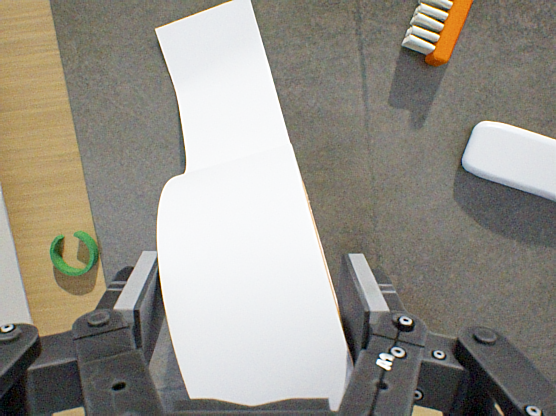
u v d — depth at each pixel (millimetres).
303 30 229
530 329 256
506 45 229
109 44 232
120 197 246
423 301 254
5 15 231
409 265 250
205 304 138
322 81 233
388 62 231
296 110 236
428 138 238
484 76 232
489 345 110
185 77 233
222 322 137
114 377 89
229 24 226
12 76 237
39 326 261
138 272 139
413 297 253
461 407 114
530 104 234
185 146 221
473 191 242
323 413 90
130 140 240
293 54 231
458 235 247
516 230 246
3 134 242
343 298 154
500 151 227
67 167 245
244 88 226
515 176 227
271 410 92
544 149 224
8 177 246
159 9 228
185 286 140
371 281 139
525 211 244
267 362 137
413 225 246
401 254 249
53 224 250
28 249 253
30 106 239
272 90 222
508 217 244
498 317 255
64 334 116
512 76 232
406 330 114
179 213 154
